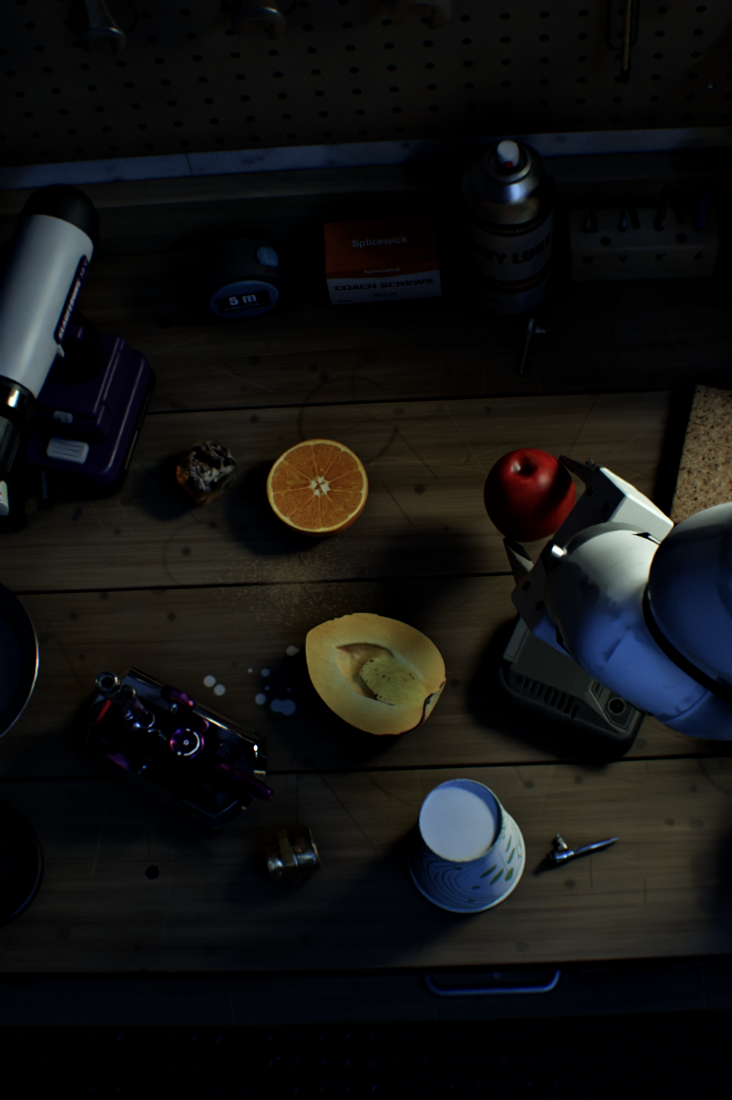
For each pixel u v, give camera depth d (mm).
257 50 1209
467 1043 2086
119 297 1440
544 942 1236
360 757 1293
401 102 1268
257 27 1185
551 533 1255
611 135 1355
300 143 1314
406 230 1377
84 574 1358
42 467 1351
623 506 1077
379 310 1417
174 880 1271
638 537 1029
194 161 1381
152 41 1196
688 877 1244
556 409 1376
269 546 1355
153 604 1346
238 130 1297
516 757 1284
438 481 1362
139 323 1430
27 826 1272
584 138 1359
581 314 1403
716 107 1274
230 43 1201
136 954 1254
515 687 1271
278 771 1295
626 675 975
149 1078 2098
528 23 1185
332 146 1366
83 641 1340
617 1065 2062
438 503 1356
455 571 1336
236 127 1294
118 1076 2101
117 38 1160
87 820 1291
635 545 1003
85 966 1254
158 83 1241
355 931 1249
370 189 1376
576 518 1128
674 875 1245
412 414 1383
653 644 967
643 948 1229
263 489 1371
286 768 1294
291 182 1383
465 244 1432
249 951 1249
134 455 1389
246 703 1314
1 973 1258
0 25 1174
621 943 1231
